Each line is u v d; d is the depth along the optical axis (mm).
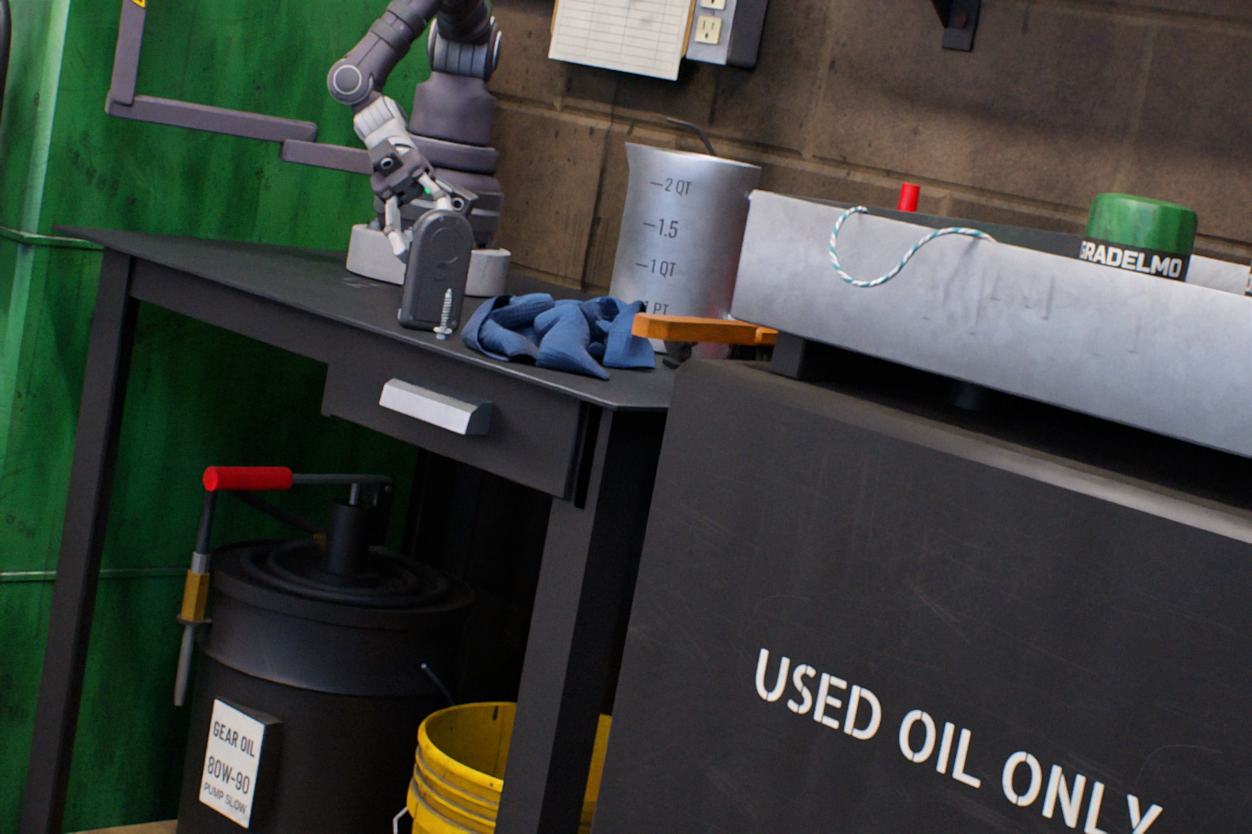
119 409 2443
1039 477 1542
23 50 2429
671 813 1767
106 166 2468
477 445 1974
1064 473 1536
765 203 1751
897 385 1844
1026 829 1542
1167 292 1509
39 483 2501
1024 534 1547
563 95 2842
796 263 1728
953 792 1584
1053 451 1608
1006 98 2383
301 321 2167
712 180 2176
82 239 2467
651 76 2735
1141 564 1485
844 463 1655
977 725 1571
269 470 2380
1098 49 2307
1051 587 1532
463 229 2044
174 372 2591
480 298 2413
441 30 2359
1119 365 1533
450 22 2317
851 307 1691
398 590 2439
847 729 1649
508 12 2910
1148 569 1481
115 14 2433
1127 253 1942
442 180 2233
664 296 2192
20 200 2428
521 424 1937
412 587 2462
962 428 1644
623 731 1804
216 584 2406
